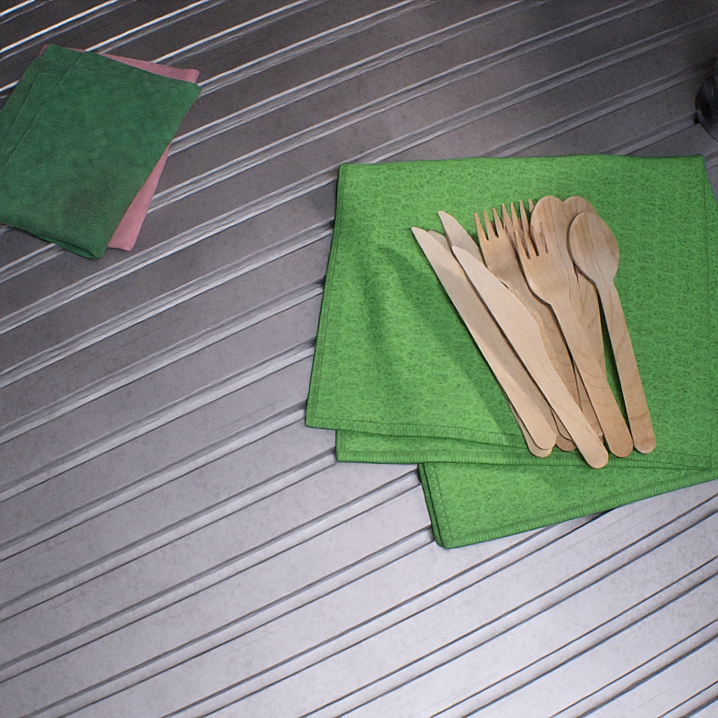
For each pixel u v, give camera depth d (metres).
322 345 0.725
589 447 0.682
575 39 0.814
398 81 0.798
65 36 0.811
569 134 0.785
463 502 0.688
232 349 0.728
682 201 0.752
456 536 0.680
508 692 0.660
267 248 0.753
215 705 0.663
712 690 0.666
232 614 0.671
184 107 0.772
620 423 0.687
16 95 0.785
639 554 0.697
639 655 0.663
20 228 0.745
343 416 0.707
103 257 0.749
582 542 0.687
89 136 0.764
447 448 0.696
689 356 0.713
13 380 0.732
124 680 0.667
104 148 0.761
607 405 0.689
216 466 0.702
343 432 0.706
